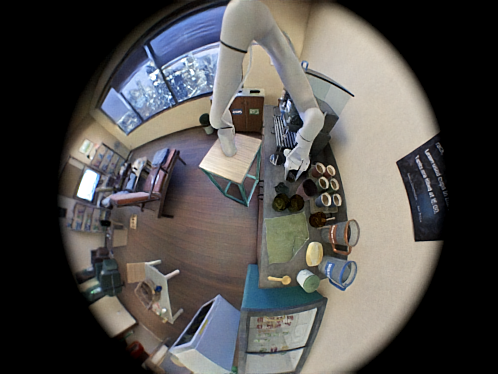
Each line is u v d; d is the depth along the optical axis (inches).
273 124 28.66
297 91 6.43
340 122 16.29
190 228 49.96
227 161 26.06
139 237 44.59
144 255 40.40
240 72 6.33
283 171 22.93
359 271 8.82
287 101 16.45
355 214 13.84
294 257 16.97
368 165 10.45
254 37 2.43
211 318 20.30
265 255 17.37
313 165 22.03
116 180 42.13
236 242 48.24
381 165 7.45
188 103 52.03
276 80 39.83
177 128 73.76
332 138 21.09
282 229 18.60
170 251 44.41
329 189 18.92
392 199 5.49
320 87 19.34
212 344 9.70
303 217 19.32
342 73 8.60
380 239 6.68
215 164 25.86
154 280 25.97
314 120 8.17
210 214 52.78
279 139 23.96
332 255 16.27
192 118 66.95
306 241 17.90
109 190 32.47
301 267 16.13
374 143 8.16
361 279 7.57
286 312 12.14
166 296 23.85
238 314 31.02
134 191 34.03
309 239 17.99
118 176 44.16
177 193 56.81
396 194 4.79
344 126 15.27
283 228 18.72
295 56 4.04
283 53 3.75
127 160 74.62
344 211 16.55
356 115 10.55
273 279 14.98
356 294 6.91
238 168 25.30
